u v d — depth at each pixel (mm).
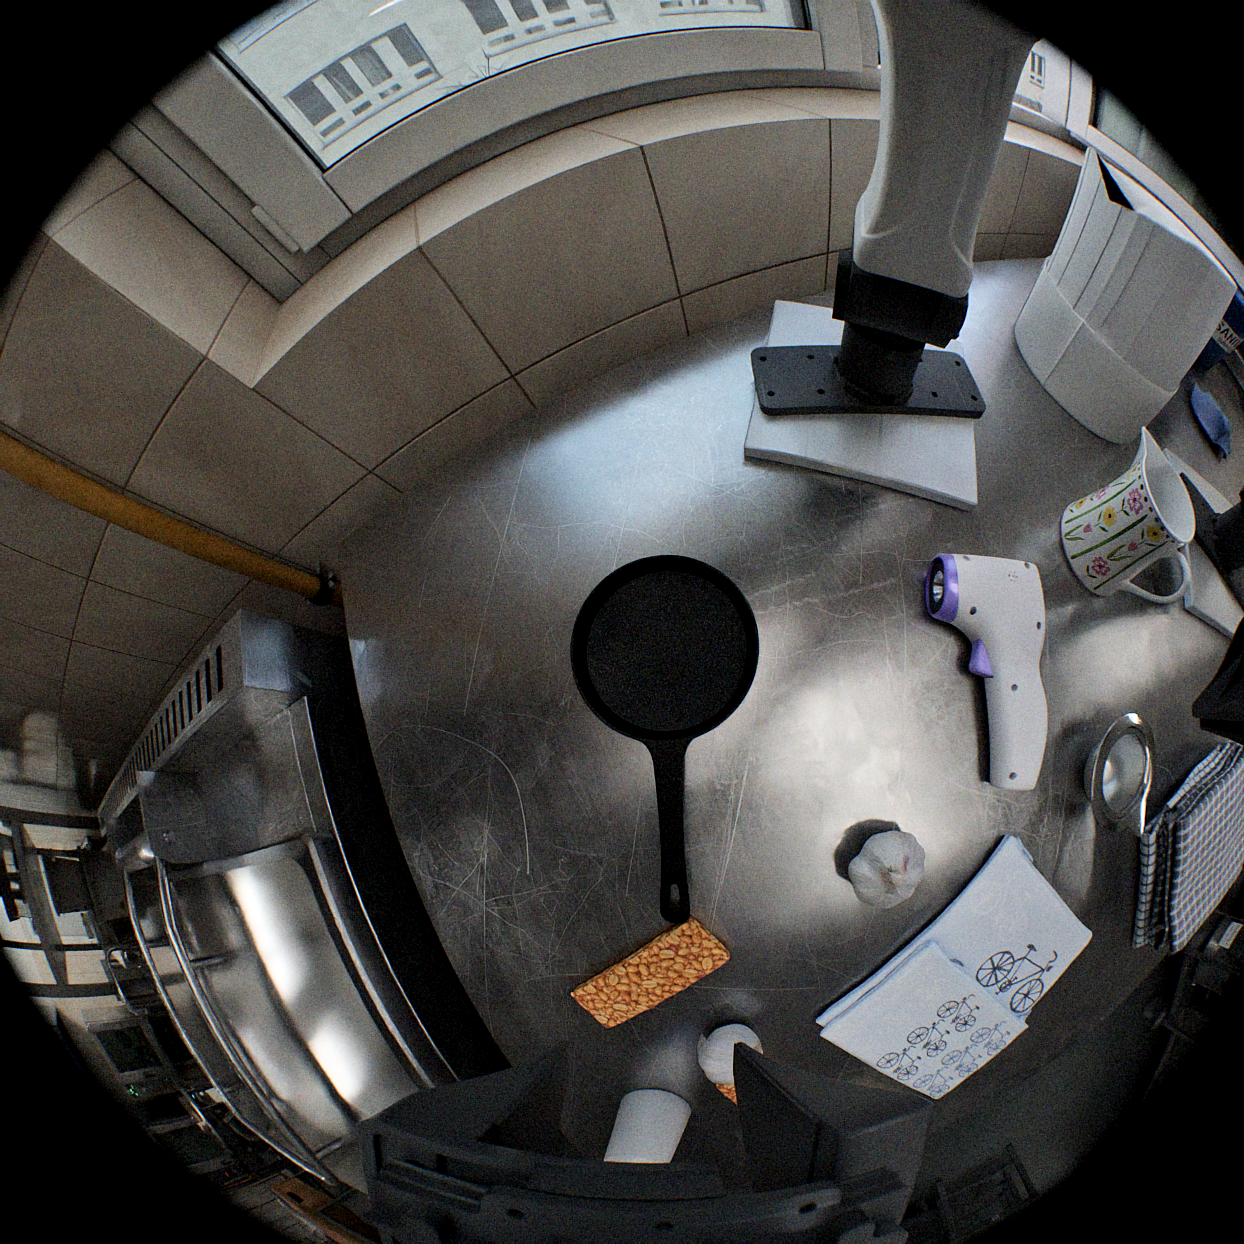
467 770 321
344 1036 233
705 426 336
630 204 288
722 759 279
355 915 285
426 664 350
